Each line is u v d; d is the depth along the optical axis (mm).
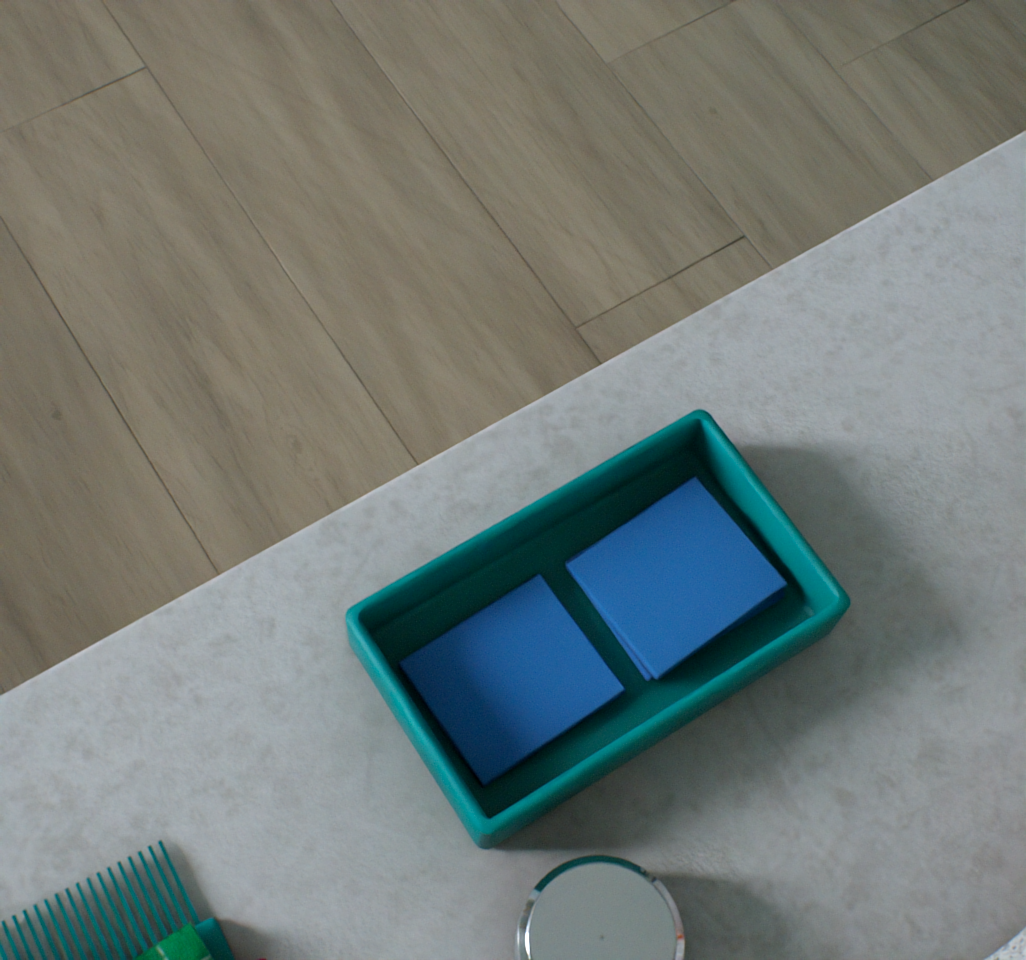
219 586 367
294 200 1353
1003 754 361
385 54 1421
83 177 1350
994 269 415
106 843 342
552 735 351
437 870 344
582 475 363
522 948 322
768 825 352
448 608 365
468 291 1326
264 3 1437
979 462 392
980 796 357
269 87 1399
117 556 1212
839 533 382
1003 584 379
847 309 408
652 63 1434
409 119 1394
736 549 369
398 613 361
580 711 353
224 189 1353
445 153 1382
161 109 1383
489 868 344
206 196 1349
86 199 1341
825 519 383
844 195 1387
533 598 363
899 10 1476
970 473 390
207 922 333
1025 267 416
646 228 1361
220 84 1398
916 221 420
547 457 386
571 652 359
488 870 344
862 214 1380
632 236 1357
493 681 355
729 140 1404
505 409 1282
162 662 359
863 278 412
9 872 338
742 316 405
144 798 346
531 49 1433
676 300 1334
